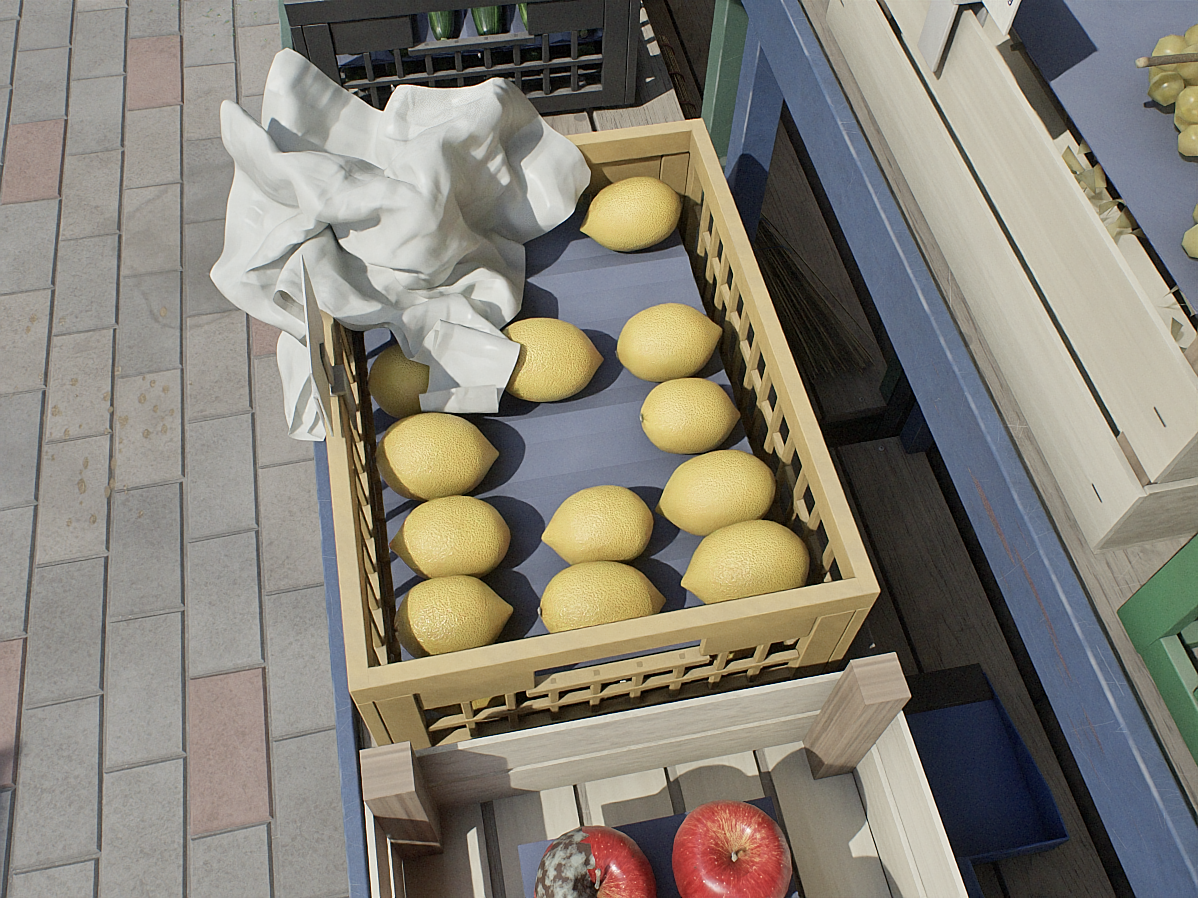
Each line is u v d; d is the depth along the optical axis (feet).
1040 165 1.630
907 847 2.058
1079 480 1.666
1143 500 1.539
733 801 1.887
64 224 5.840
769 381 2.439
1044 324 1.691
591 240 2.781
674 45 6.066
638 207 2.627
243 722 4.411
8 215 5.867
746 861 1.824
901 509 4.503
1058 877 3.739
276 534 4.870
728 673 2.398
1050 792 3.736
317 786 4.280
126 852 4.134
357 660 1.913
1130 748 1.489
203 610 4.668
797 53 2.297
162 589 4.717
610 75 3.281
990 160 1.769
